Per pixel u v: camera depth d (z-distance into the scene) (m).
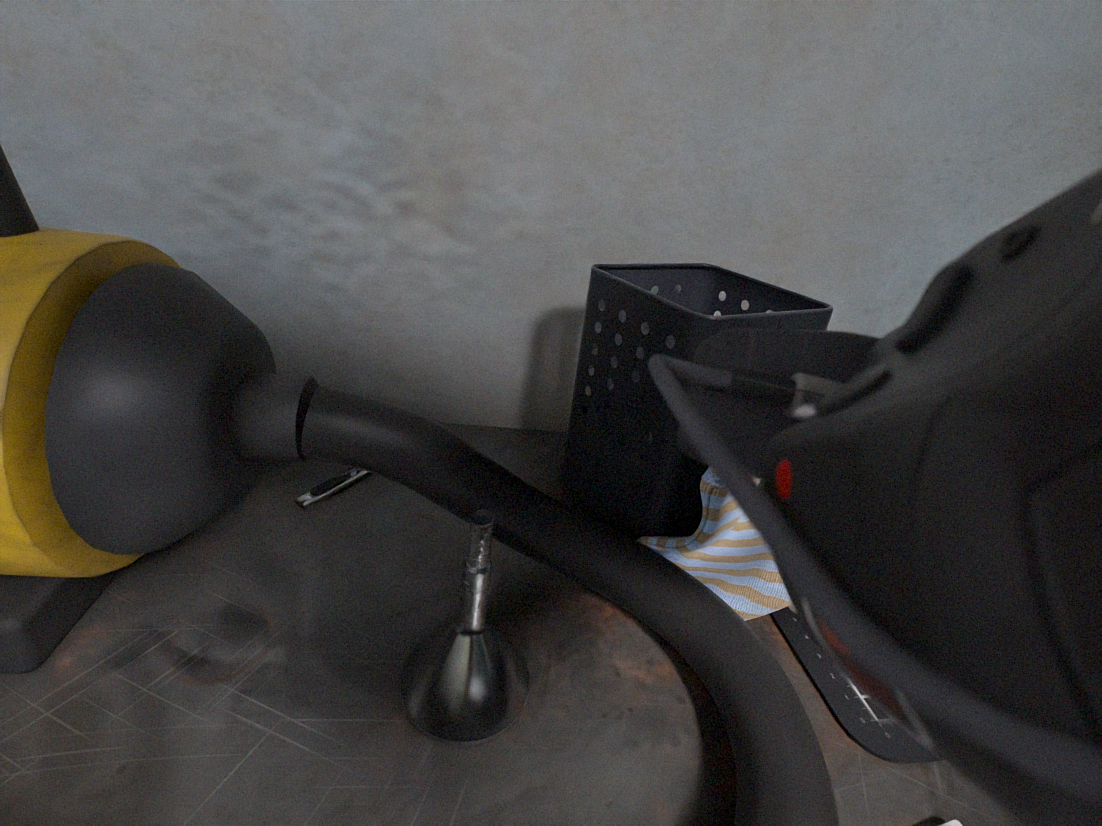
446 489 0.288
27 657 0.246
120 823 0.206
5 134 0.389
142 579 0.306
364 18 0.370
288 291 0.451
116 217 0.417
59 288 0.212
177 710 0.245
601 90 0.398
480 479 0.296
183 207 0.417
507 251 0.447
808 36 0.390
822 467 0.072
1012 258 0.076
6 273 0.207
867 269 0.472
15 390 0.196
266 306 0.455
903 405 0.058
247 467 0.282
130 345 0.219
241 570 0.320
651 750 0.255
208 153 0.401
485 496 0.297
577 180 0.425
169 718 0.242
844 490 0.066
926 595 0.051
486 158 0.414
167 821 0.208
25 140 0.391
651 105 0.404
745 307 0.481
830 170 0.433
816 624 0.083
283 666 0.270
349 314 0.463
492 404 0.509
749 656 0.265
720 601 0.297
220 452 0.250
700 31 0.385
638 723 0.266
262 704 0.252
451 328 0.474
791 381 0.132
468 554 0.233
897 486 0.055
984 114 0.421
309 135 0.400
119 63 0.374
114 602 0.291
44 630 0.252
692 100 0.404
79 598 0.274
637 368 0.339
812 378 0.131
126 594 0.296
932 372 0.068
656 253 0.455
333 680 0.267
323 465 0.421
